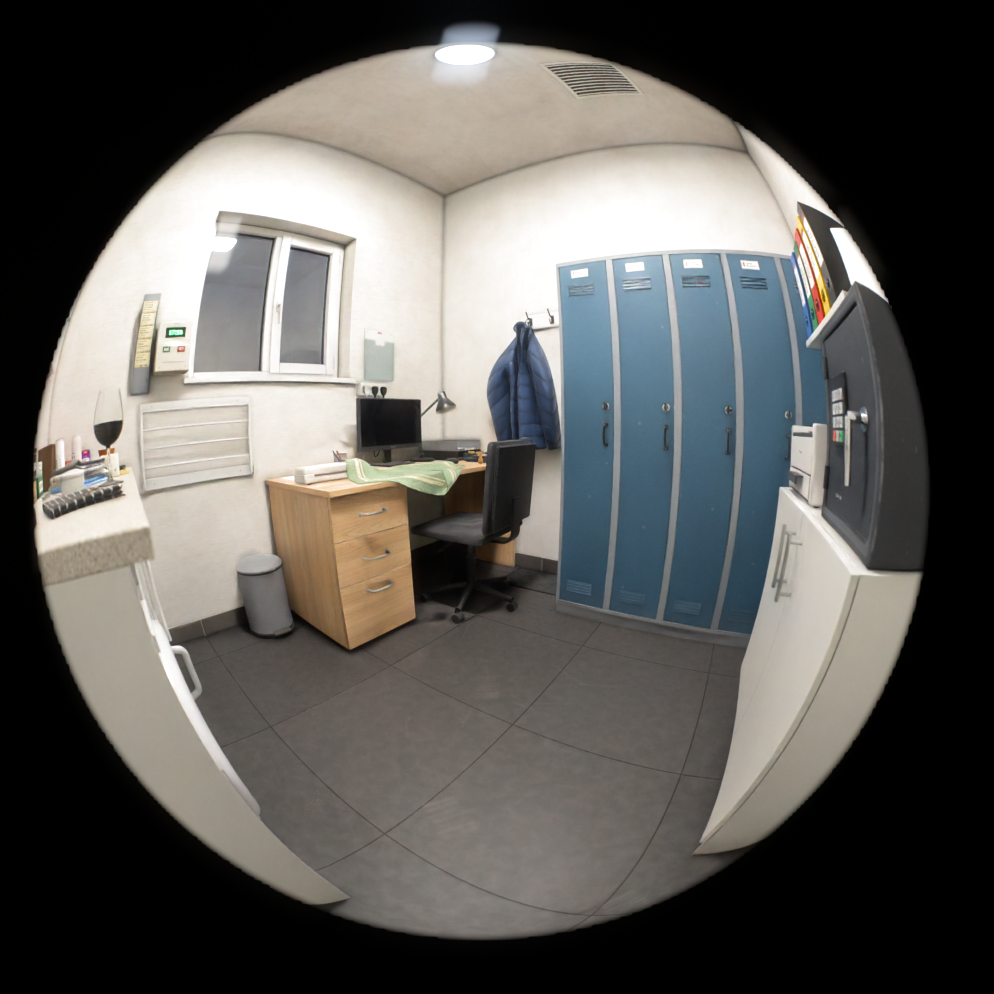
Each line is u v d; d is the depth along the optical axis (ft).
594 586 5.892
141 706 0.651
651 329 4.757
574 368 5.572
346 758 3.011
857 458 1.241
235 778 1.169
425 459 8.135
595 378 5.403
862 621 0.933
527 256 7.338
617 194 5.811
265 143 3.838
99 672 0.520
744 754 1.820
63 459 2.004
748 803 1.220
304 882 0.945
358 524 5.005
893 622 0.740
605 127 4.680
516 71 2.982
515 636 5.639
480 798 2.620
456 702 4.085
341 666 4.692
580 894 1.335
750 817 1.165
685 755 2.783
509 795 2.648
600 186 5.960
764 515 4.178
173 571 4.443
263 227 5.107
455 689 4.343
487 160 6.558
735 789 1.516
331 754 3.031
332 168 5.448
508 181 7.154
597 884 1.422
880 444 0.892
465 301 8.484
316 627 5.511
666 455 4.954
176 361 3.938
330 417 6.797
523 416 7.392
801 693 1.219
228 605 5.280
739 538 4.436
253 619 5.088
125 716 0.562
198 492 4.808
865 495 1.109
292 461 6.233
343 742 3.245
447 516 7.052
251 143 3.548
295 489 5.089
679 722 3.318
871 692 0.737
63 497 0.995
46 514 0.730
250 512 5.624
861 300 0.754
